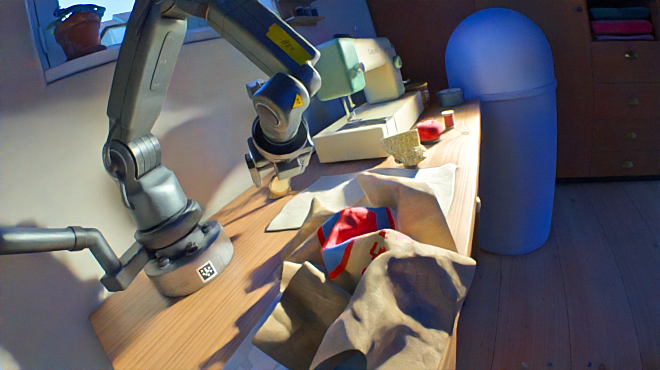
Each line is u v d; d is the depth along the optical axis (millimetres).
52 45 381
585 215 1084
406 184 284
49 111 316
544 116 807
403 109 667
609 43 841
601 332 599
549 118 816
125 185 318
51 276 313
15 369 215
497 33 746
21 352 236
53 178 329
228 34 251
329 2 1065
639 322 528
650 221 815
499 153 925
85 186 378
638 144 956
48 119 316
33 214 297
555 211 1210
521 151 876
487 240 1152
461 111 746
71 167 356
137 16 220
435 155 519
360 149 595
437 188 403
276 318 200
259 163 344
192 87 565
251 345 243
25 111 278
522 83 766
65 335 314
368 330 141
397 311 176
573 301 759
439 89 1474
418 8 1285
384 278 176
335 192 507
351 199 460
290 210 496
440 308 203
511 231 1043
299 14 840
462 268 218
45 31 358
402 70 1524
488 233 1130
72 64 346
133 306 354
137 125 291
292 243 346
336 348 141
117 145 292
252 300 306
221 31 253
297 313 213
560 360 608
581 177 1292
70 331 324
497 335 801
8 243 146
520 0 1000
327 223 311
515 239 1051
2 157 249
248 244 432
